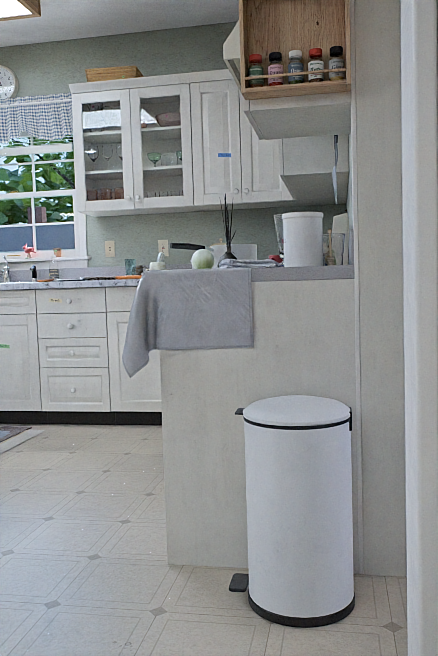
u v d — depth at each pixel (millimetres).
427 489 379
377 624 1601
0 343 4017
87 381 3930
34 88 4476
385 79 1756
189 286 1897
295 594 1593
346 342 1831
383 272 1796
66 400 3969
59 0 3800
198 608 1707
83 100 4085
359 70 1766
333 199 3922
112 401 3907
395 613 1650
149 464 3095
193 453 1941
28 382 4008
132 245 4433
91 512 2461
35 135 4399
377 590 1775
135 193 4069
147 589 1823
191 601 1746
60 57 4424
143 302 1916
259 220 4258
